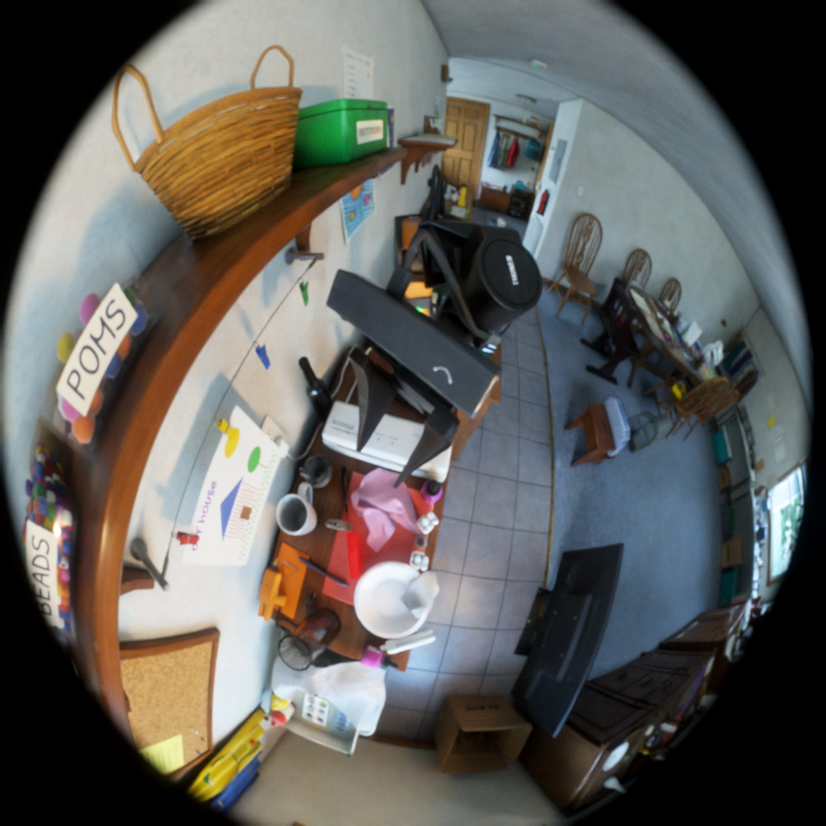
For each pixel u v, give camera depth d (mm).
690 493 1269
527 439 1642
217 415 312
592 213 1685
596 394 1857
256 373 400
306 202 139
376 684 429
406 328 129
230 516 280
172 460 221
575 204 1715
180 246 132
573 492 1437
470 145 3138
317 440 651
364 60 272
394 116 594
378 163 224
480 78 1338
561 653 656
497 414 1731
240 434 296
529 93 1316
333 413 615
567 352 2084
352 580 485
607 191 1389
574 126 1061
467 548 1297
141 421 57
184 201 86
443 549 1295
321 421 679
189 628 194
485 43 515
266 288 369
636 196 1203
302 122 165
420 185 1350
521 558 1249
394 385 249
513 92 1510
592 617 652
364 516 550
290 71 86
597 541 1243
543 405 1780
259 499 360
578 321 2352
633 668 482
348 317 147
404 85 537
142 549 139
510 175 3380
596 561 845
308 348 583
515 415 1731
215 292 90
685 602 679
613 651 759
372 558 514
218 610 287
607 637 844
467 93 2243
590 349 2141
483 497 1446
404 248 415
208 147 65
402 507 555
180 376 79
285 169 144
